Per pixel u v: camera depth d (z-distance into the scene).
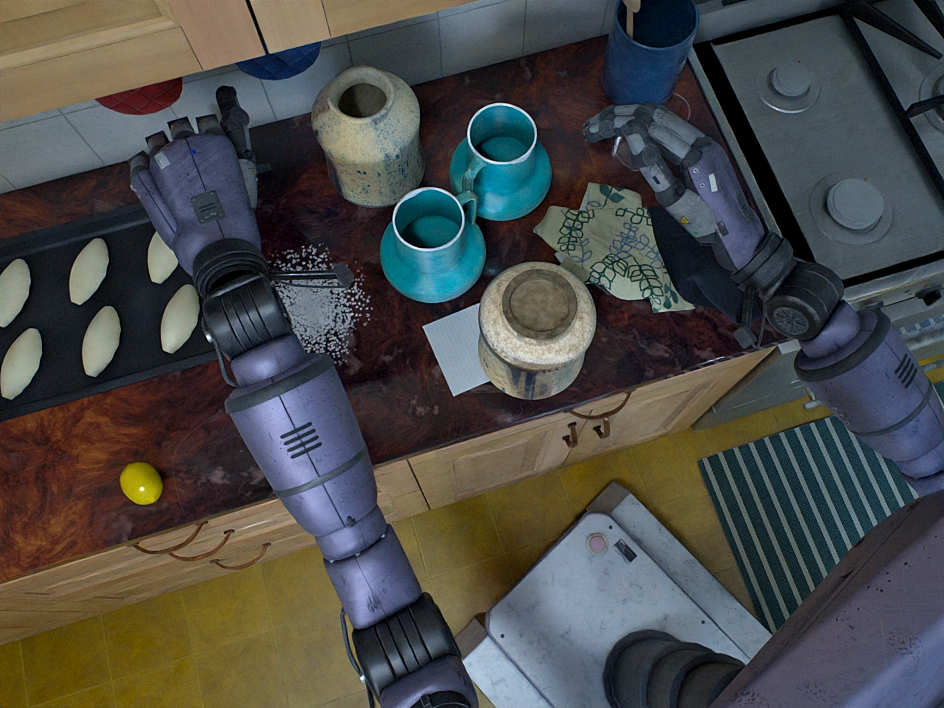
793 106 1.441
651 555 1.895
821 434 2.154
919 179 1.399
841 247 1.359
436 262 1.157
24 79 0.726
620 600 1.760
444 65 1.418
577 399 1.261
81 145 1.324
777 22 1.502
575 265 1.316
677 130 1.098
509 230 1.352
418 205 1.188
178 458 1.232
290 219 1.359
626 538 1.801
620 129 1.092
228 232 1.017
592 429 1.639
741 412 1.975
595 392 1.265
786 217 1.376
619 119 1.093
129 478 1.169
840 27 1.499
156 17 0.715
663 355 1.283
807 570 2.044
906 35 1.437
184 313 1.275
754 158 1.412
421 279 1.197
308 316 1.303
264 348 0.958
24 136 1.266
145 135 1.349
